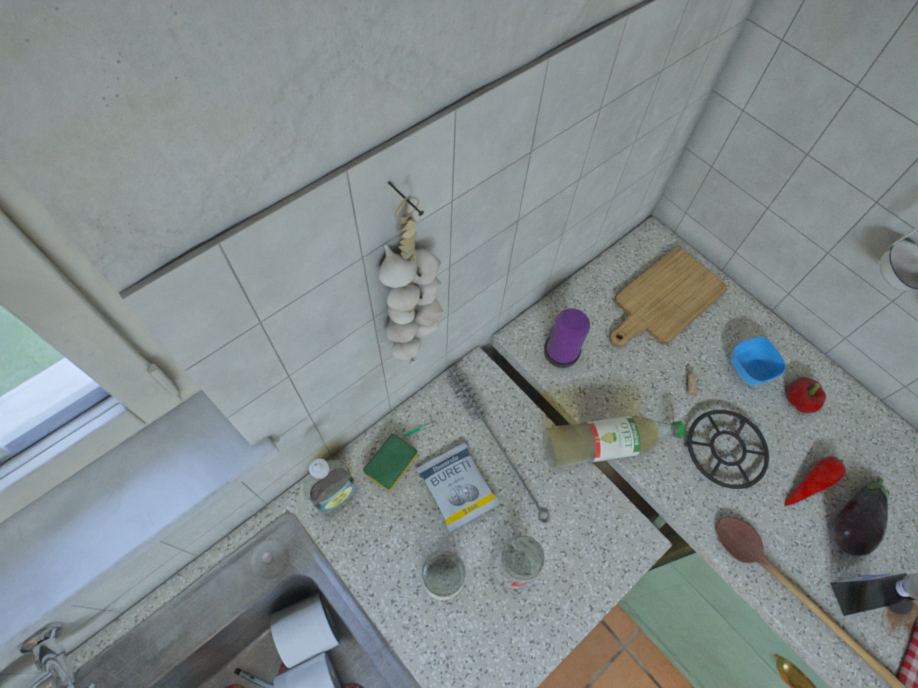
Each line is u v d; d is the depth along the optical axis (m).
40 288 0.576
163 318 0.568
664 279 1.352
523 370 1.259
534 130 0.793
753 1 0.974
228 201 0.537
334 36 0.487
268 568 1.030
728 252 1.348
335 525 1.080
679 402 1.224
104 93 0.391
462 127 0.678
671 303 1.322
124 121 0.415
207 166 0.490
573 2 0.667
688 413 1.213
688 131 1.216
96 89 0.386
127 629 0.983
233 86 0.454
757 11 0.984
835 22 0.901
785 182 1.132
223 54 0.429
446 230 0.824
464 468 1.116
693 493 1.134
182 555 0.998
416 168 0.675
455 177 0.744
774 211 1.190
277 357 0.760
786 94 1.030
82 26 0.353
